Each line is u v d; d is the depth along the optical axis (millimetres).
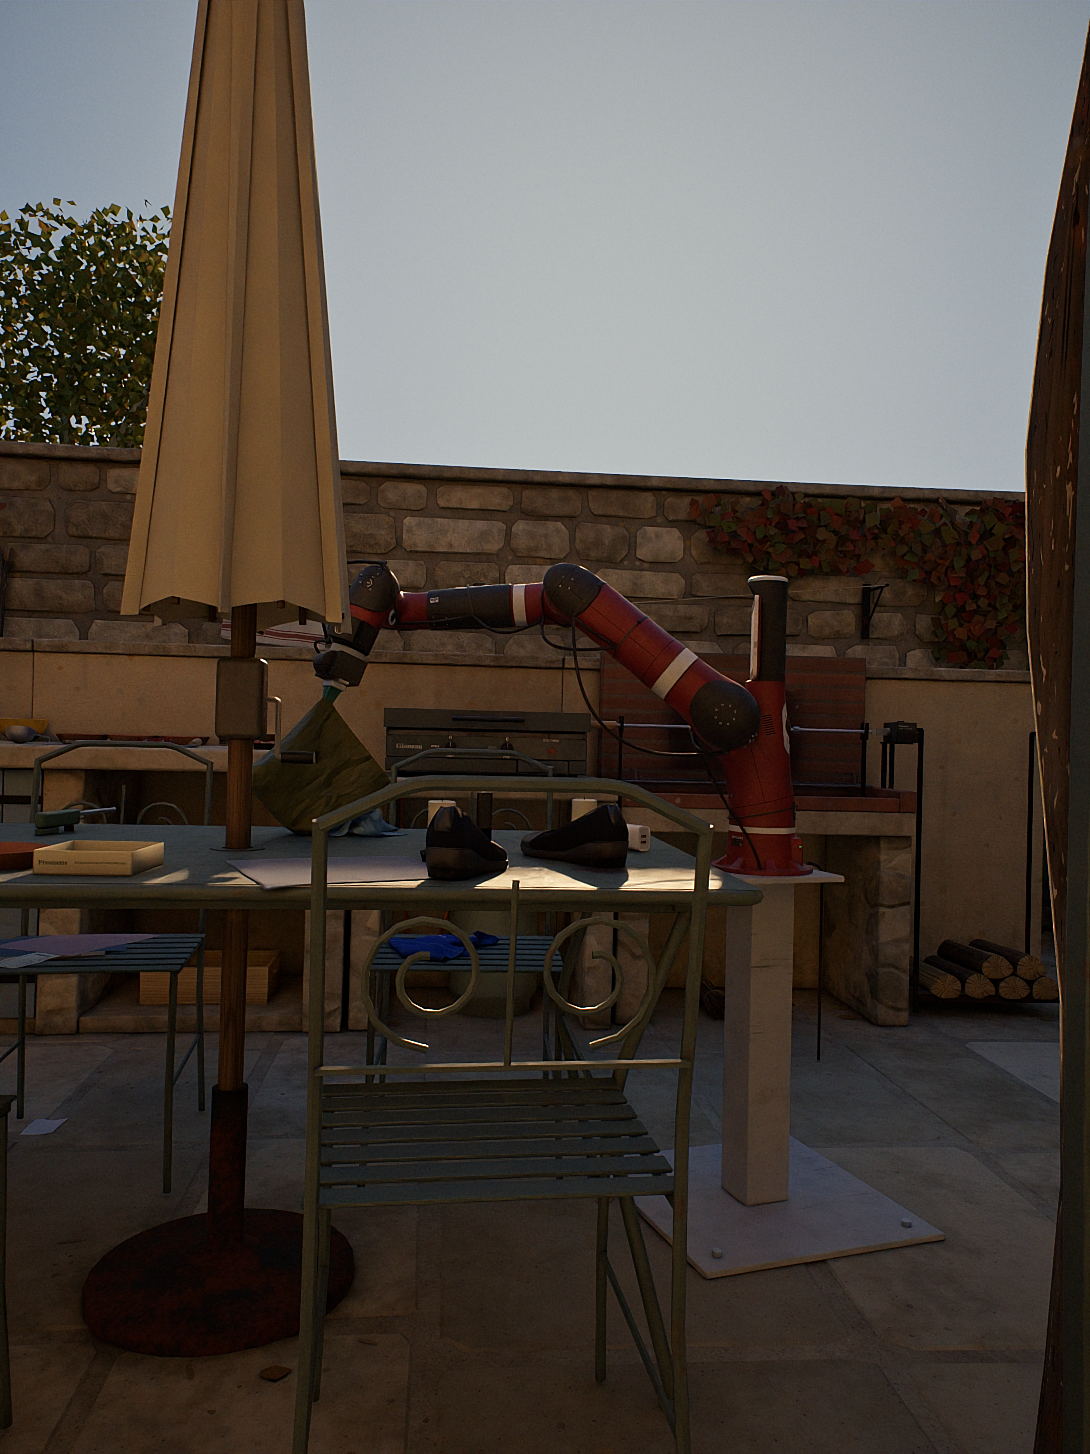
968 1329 1795
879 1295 1890
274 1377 1606
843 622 5541
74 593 5176
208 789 2672
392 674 4007
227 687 1845
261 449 1746
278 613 2050
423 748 3520
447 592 2307
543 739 3558
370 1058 2271
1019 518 5564
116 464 5212
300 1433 1114
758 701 2225
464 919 3625
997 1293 1914
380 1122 1390
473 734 3533
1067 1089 1204
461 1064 1133
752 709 2054
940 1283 1940
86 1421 1512
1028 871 4099
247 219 1765
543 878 1587
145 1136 2522
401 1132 1355
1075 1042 1191
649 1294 1570
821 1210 2188
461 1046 3280
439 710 3512
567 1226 2112
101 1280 1810
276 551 1743
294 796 2116
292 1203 2184
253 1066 3047
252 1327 1686
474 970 1113
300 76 1836
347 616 1991
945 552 5500
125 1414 1524
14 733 3374
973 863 4222
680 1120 1184
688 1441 1169
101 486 5206
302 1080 2937
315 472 1807
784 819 2202
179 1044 3246
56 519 5186
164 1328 1675
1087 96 1272
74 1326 1741
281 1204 2179
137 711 3919
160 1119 2630
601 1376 1604
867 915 3744
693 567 5484
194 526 1726
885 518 5491
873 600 5573
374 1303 1816
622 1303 1441
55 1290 1845
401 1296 1840
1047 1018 3824
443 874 1532
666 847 2077
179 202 1805
